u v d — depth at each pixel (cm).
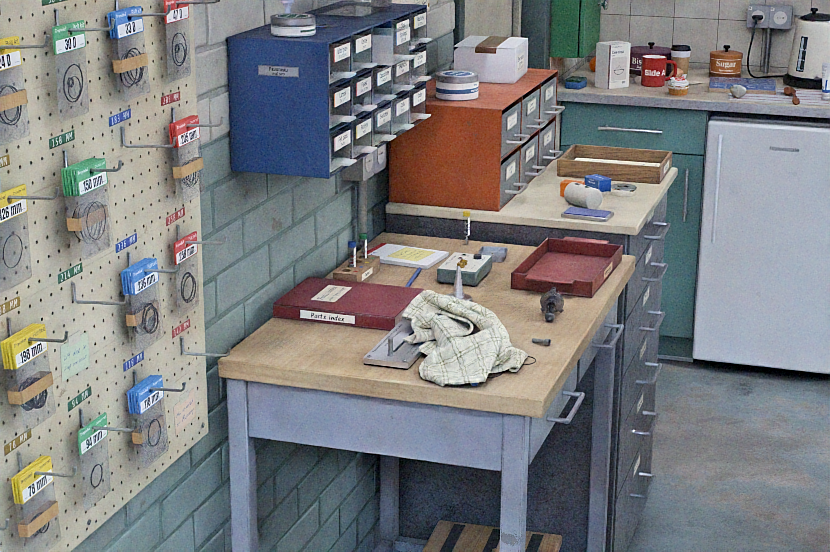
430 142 312.0
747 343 473.7
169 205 221.7
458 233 314.5
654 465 412.0
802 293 463.9
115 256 207.4
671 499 391.5
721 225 465.7
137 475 220.2
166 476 236.0
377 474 341.0
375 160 304.2
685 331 481.6
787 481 402.7
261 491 275.1
